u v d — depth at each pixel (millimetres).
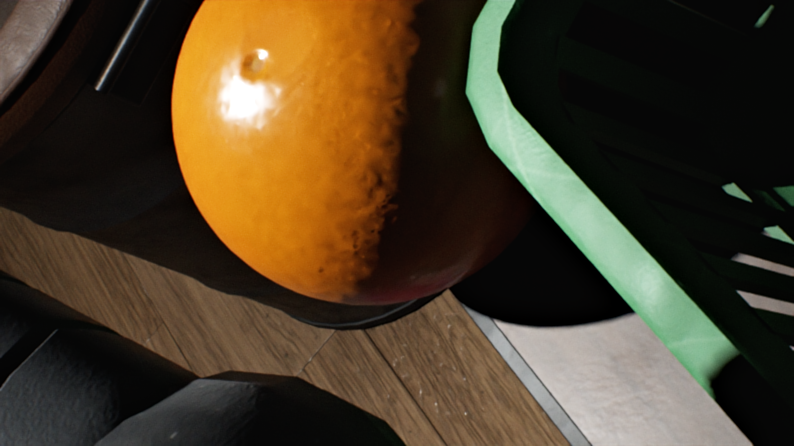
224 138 307
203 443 114
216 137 309
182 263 1220
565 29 294
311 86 297
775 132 312
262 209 307
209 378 125
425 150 297
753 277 267
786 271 305
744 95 314
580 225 268
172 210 1132
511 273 345
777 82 313
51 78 985
